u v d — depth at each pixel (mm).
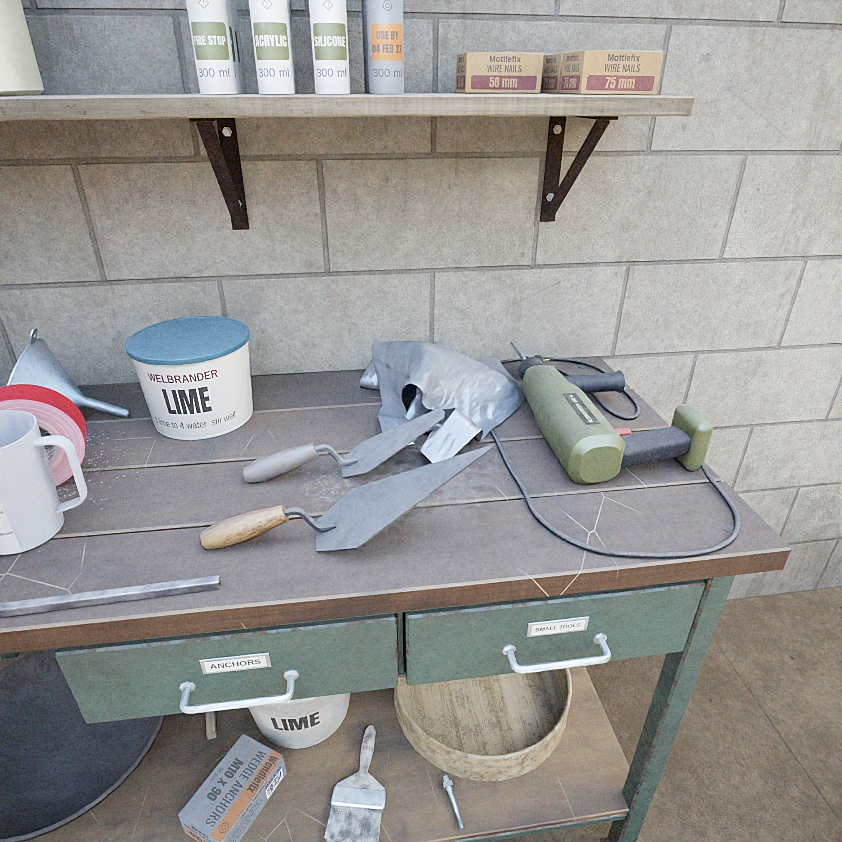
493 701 1274
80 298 1091
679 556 723
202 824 1006
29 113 742
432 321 1212
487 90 904
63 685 1260
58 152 971
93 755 1165
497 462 912
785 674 1565
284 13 750
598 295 1235
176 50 926
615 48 1012
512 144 1066
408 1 937
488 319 1227
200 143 995
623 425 1012
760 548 742
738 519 780
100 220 1031
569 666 770
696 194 1158
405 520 790
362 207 1083
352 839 1028
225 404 957
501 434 985
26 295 1075
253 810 1055
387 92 801
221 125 981
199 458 919
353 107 791
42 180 988
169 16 903
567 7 972
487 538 759
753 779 1325
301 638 729
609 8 981
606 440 820
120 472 885
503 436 979
